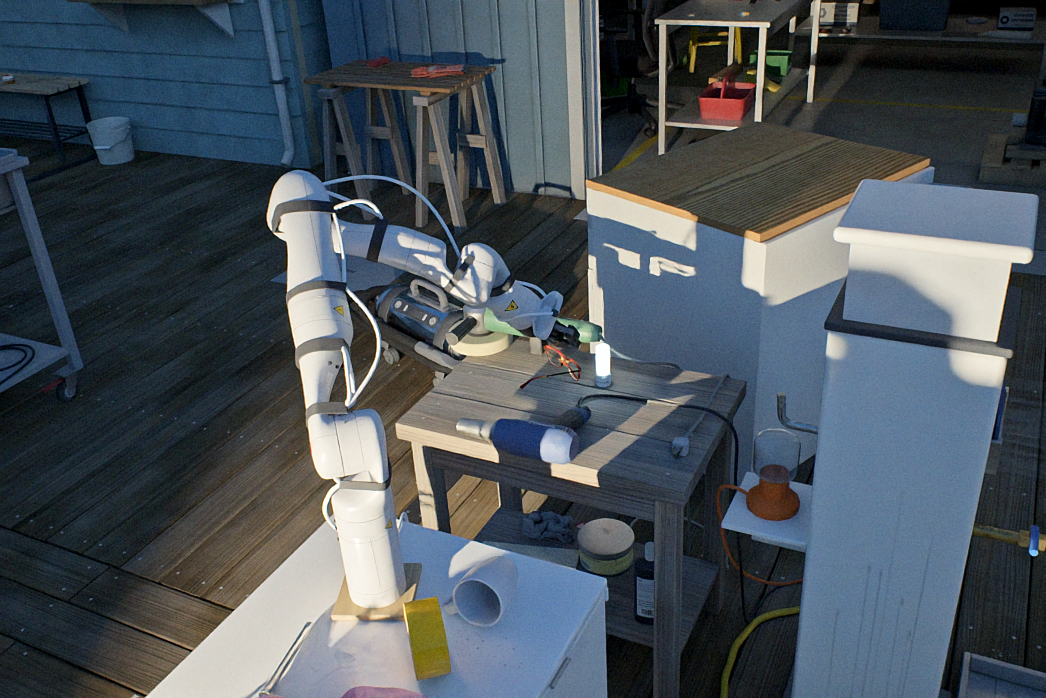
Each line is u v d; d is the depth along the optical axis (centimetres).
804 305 255.5
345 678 143.9
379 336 148.6
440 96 439.4
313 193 156.8
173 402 337.3
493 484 284.5
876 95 627.1
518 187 507.1
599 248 283.1
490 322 222.5
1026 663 215.2
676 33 836.8
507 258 430.2
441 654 137.2
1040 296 368.2
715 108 526.6
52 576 260.3
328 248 154.3
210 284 424.7
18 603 251.7
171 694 143.2
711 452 189.5
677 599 192.7
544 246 440.1
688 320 264.9
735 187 264.6
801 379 267.6
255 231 478.3
